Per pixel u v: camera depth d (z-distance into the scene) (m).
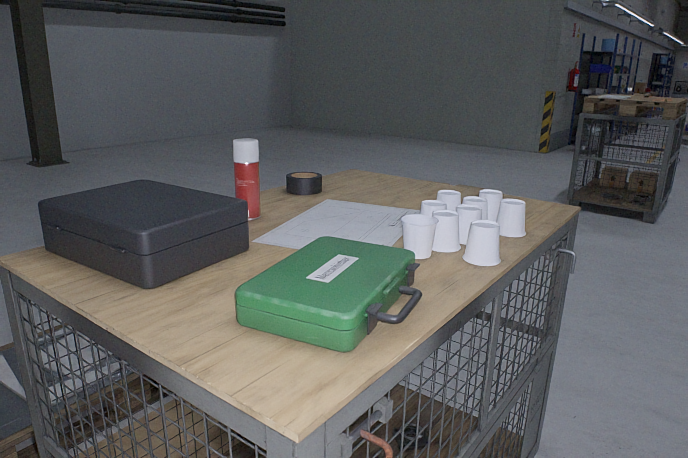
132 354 0.766
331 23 10.524
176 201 1.059
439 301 0.886
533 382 1.497
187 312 0.829
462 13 8.850
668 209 5.311
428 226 1.051
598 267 3.710
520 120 8.696
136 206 1.018
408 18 9.478
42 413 1.116
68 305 0.858
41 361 1.149
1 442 1.686
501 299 1.062
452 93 9.316
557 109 8.643
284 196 1.556
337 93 10.853
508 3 8.350
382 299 0.809
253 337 0.759
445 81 9.342
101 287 0.912
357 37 10.233
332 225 1.285
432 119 9.680
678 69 20.822
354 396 0.643
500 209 1.239
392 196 1.581
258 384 0.648
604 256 3.931
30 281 0.942
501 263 1.062
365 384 0.660
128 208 1.003
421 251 1.071
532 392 1.515
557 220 1.368
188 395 0.694
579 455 1.890
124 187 1.168
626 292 3.299
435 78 9.445
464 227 1.165
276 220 1.320
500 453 1.713
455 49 9.083
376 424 1.848
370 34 10.040
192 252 0.969
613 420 2.083
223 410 0.649
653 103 4.555
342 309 0.719
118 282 0.934
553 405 2.178
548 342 1.531
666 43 18.679
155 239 0.892
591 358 2.537
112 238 0.918
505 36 8.509
